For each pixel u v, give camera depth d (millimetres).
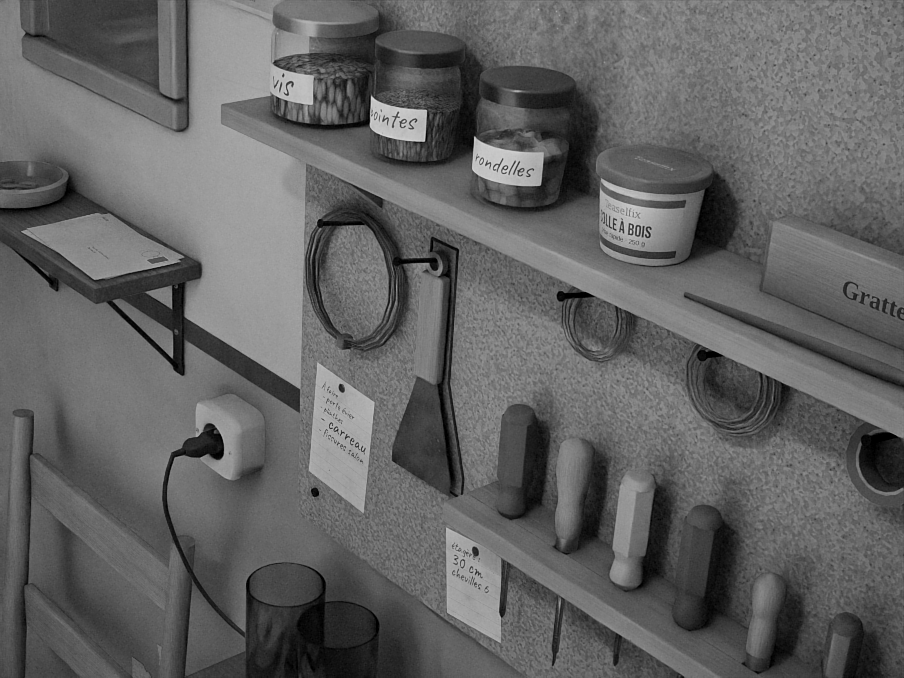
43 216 1689
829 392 885
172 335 1682
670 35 1047
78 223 1669
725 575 1127
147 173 1642
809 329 940
